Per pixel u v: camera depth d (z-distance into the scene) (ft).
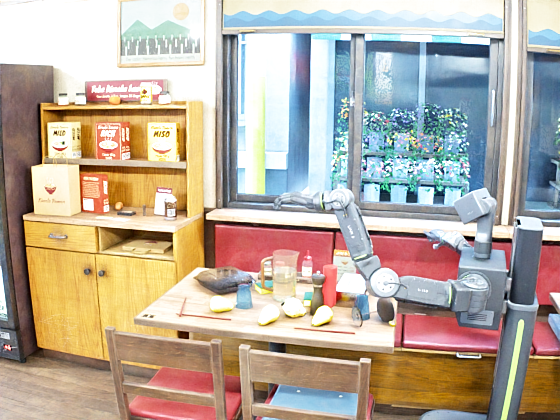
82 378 9.820
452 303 5.615
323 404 6.421
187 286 8.283
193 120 9.705
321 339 6.518
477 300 5.587
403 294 5.599
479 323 6.090
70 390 9.350
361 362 5.249
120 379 6.061
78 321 9.994
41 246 9.879
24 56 10.817
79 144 10.455
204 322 6.967
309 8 9.300
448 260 9.441
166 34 10.015
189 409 6.414
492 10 8.610
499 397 6.138
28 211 10.145
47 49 10.662
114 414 8.696
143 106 9.668
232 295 7.949
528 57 8.883
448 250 9.410
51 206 9.876
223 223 10.384
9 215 9.588
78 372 10.037
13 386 9.277
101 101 10.450
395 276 5.583
